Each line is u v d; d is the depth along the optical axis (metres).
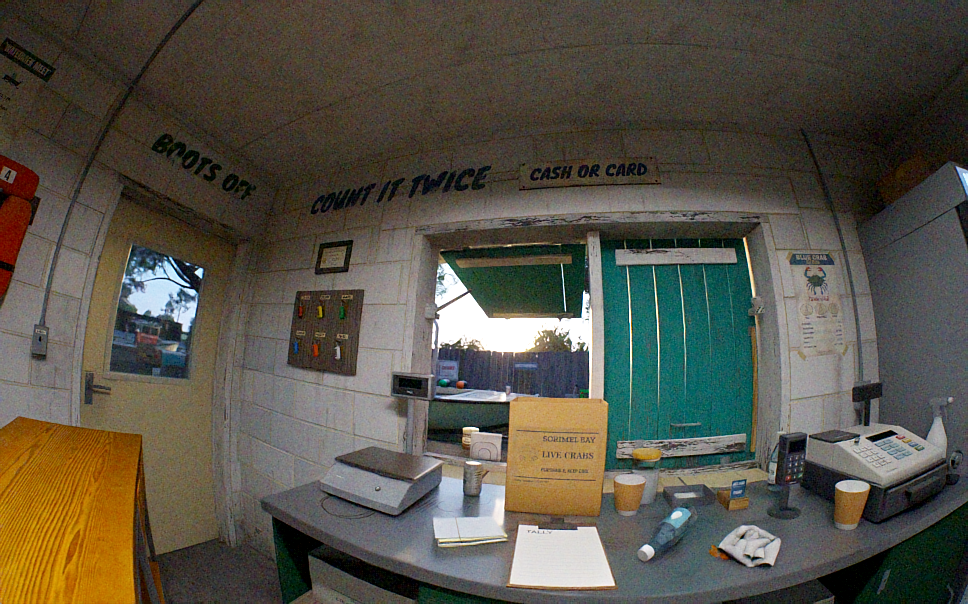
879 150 0.796
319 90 1.144
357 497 0.777
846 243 0.833
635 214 1.168
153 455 1.014
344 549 0.569
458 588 0.485
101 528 0.203
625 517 0.742
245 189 1.619
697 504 0.724
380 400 1.283
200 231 1.444
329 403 1.355
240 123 1.263
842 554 0.252
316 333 1.445
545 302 2.041
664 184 1.156
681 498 0.747
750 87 0.888
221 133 1.306
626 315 1.248
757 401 0.969
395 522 0.713
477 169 1.427
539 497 0.829
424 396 1.134
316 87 1.124
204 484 1.277
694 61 0.868
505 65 1.055
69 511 0.176
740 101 0.979
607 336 1.252
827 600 0.259
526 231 1.336
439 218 1.415
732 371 1.055
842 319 0.789
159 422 1.099
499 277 1.770
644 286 1.253
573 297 1.923
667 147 1.188
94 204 0.729
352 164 1.693
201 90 0.978
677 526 0.543
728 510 0.642
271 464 1.380
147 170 0.978
